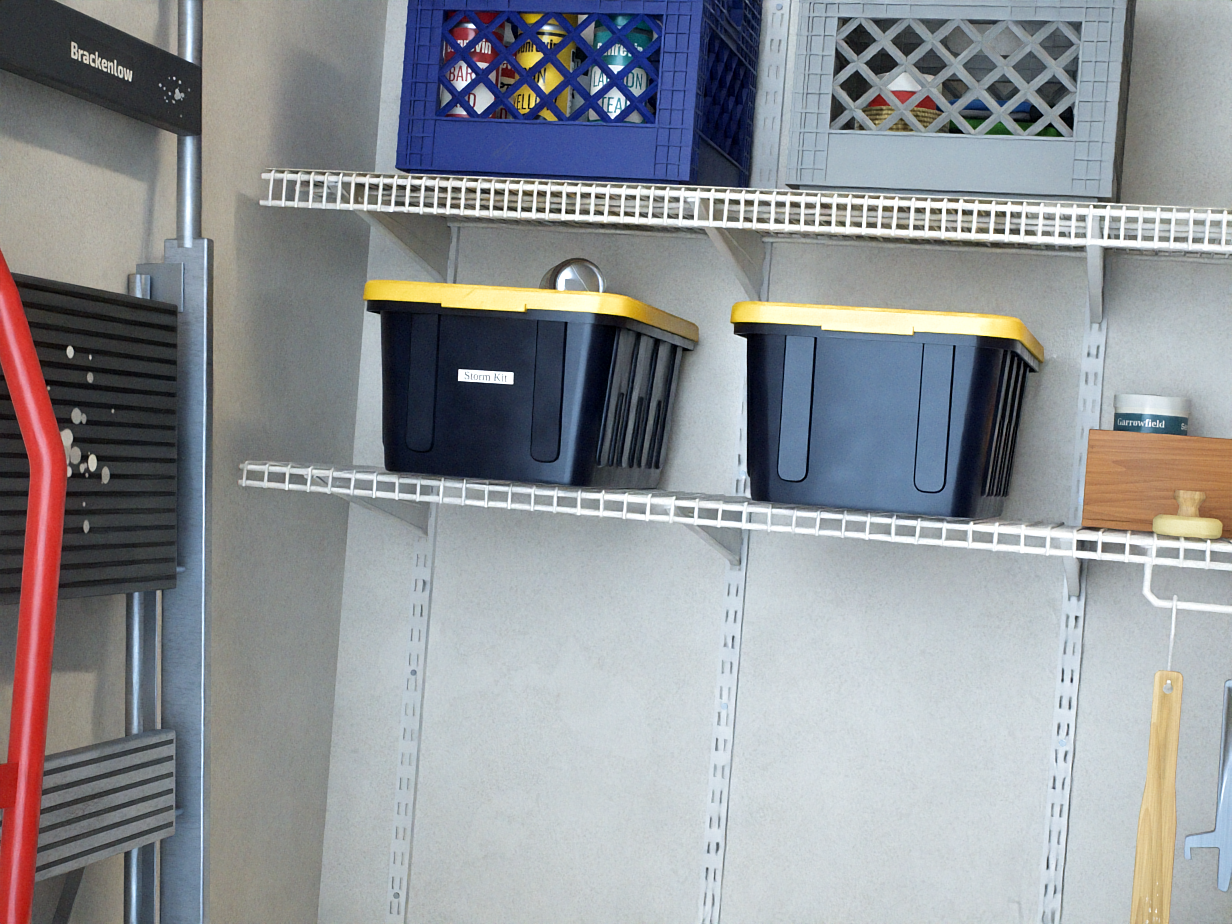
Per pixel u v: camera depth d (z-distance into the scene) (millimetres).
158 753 1959
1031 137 2059
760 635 2509
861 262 2483
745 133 2434
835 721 2484
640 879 2543
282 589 2462
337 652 2648
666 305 2544
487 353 2138
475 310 2123
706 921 2508
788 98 2508
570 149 2193
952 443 2019
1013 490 2433
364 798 2638
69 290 1795
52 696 1956
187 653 2034
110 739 2074
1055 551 2023
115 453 1877
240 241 2277
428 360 2150
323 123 2474
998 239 2042
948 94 2458
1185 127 2387
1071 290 2418
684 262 2539
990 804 2435
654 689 2542
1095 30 2044
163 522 1969
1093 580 2408
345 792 2645
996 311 2440
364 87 2590
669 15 2167
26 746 1402
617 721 2554
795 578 2498
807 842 2490
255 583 2386
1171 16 2393
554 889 2572
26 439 1402
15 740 1403
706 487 2528
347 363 2606
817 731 2489
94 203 1961
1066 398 2418
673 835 2533
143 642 2010
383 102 2644
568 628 2571
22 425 1402
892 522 2061
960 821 2444
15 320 1400
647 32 2219
